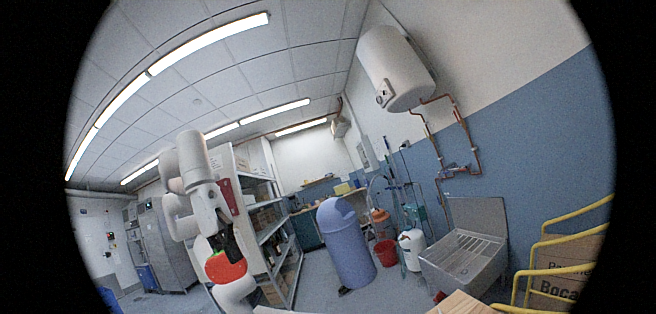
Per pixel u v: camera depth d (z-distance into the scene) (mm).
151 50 567
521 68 358
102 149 702
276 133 3247
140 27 339
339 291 1402
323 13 1114
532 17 187
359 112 2357
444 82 827
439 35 696
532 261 294
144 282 1124
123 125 843
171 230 338
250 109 2135
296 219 2914
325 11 1098
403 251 1258
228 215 256
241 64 1315
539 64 268
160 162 230
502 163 605
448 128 933
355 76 2033
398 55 788
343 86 2521
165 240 1620
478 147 743
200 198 230
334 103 3019
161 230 1621
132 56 451
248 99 1902
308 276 1904
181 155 237
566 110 212
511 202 571
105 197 1037
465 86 697
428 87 783
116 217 1371
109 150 838
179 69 927
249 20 861
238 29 887
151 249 1416
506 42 368
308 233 2890
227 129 2209
